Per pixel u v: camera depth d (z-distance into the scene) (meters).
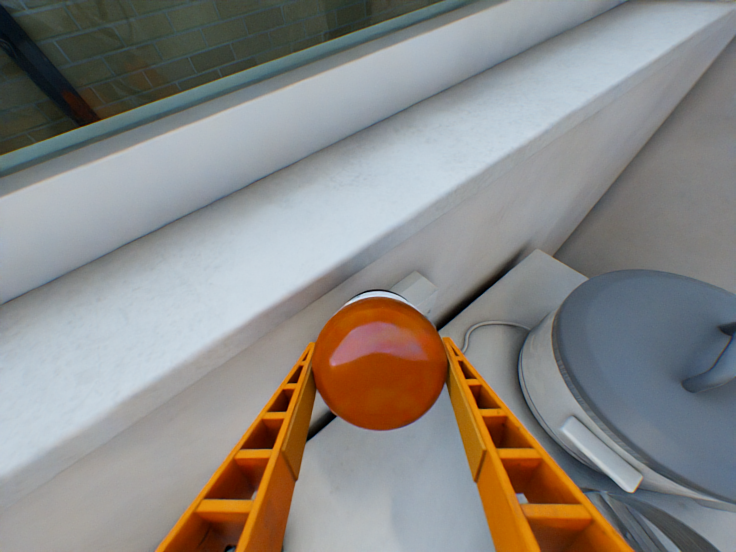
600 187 0.739
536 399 0.385
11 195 0.140
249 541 0.064
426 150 0.214
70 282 0.169
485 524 0.357
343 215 0.179
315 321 0.233
